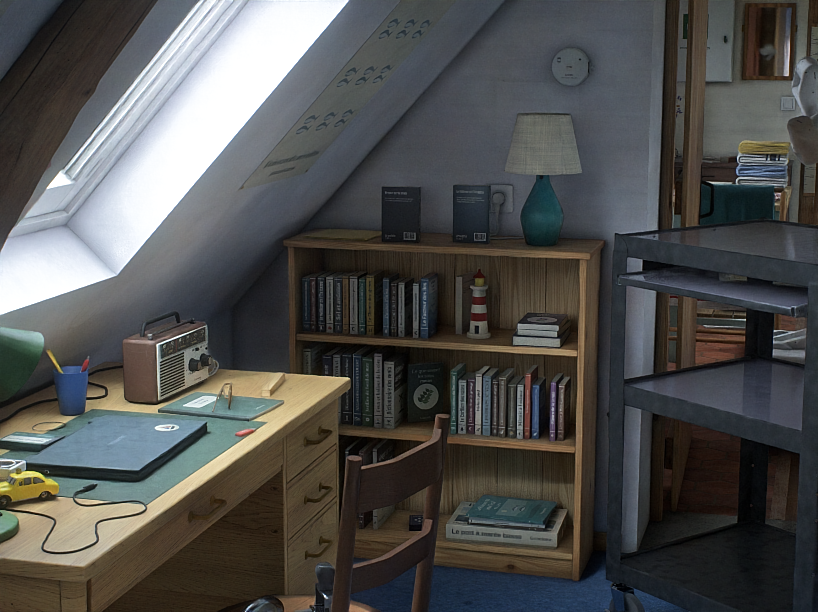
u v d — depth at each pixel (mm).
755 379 3881
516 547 4348
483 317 4339
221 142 3163
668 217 4661
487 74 4402
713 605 3618
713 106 9218
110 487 2675
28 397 3337
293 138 3589
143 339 3256
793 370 3984
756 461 4199
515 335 4244
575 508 4265
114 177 3244
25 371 2382
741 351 7426
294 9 3069
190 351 3388
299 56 3084
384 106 4159
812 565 3354
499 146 4429
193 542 3284
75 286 3114
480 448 4585
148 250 3333
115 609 3367
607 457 4504
